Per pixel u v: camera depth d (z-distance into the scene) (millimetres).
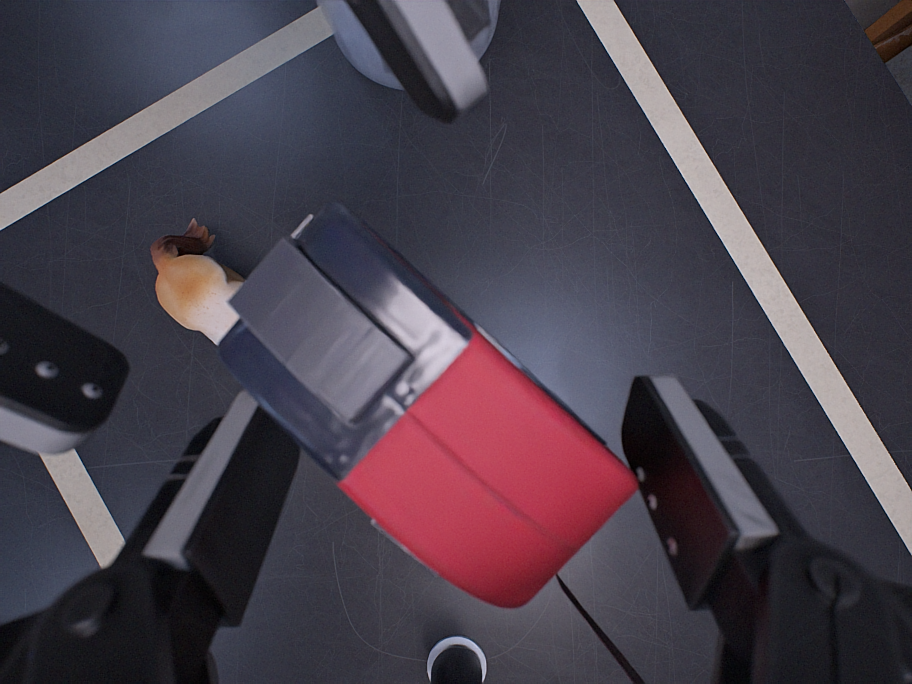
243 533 75
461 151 428
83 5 435
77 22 434
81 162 429
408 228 426
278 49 432
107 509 418
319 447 75
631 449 95
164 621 56
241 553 74
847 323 420
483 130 428
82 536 417
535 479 74
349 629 413
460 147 428
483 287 423
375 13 56
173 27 433
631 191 426
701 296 422
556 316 422
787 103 428
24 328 69
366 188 427
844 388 418
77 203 428
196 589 64
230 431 79
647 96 429
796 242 423
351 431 74
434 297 75
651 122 428
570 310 422
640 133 428
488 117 429
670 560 79
